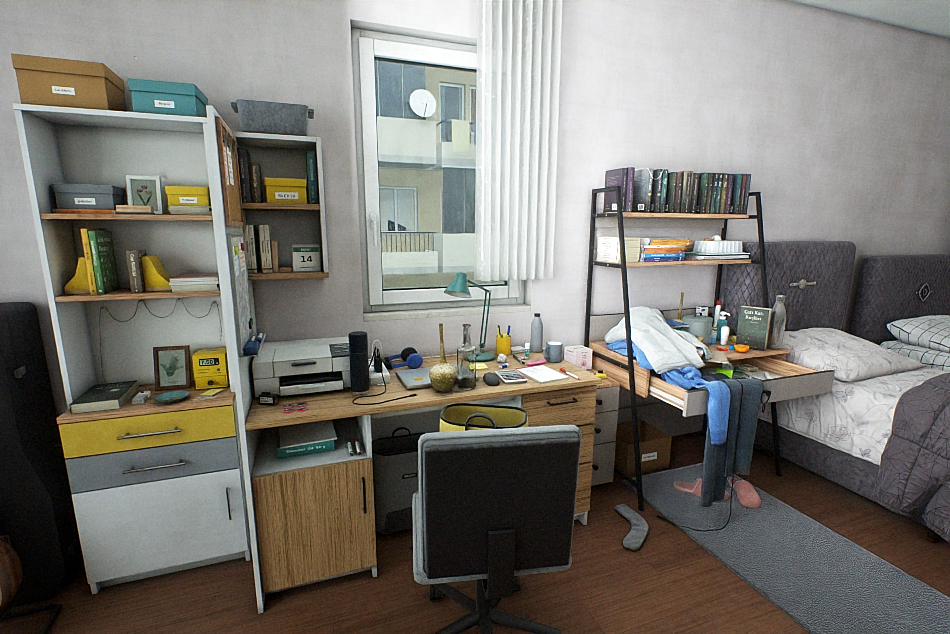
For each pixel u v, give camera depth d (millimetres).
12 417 1619
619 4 2422
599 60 2441
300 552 1737
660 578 1883
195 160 1890
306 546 1741
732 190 2717
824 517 2285
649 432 2895
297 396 1818
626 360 2397
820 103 3032
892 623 1663
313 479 1702
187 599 1768
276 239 2047
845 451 2371
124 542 1777
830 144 3132
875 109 3218
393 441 2252
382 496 2104
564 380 2021
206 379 1916
